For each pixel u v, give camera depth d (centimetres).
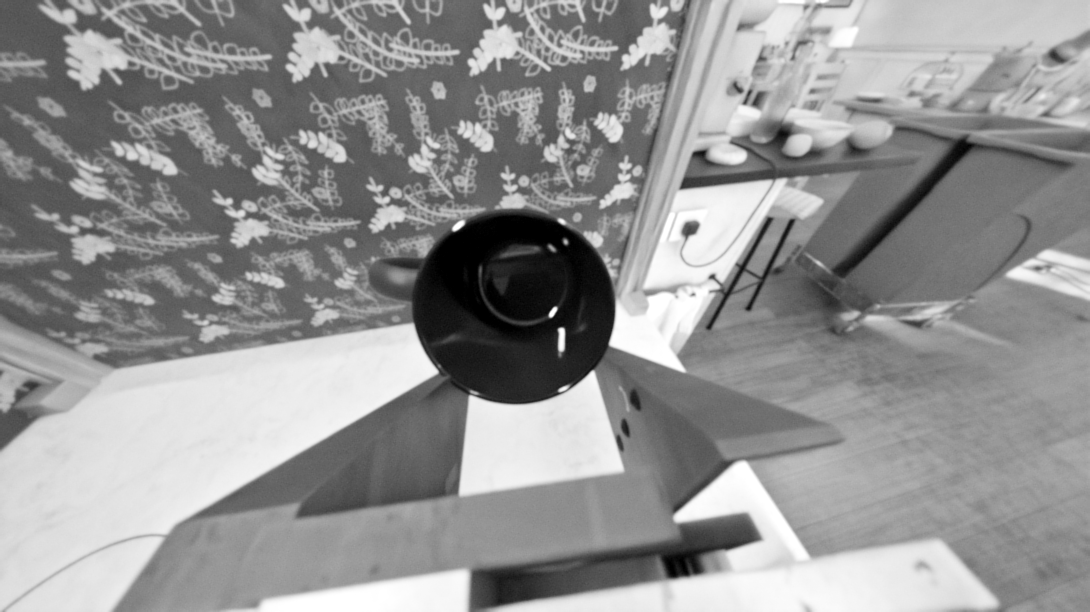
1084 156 76.0
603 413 41.6
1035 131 95.3
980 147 93.6
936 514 85.3
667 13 30.0
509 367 13.6
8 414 39.9
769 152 68.9
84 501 34.5
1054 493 88.7
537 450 38.0
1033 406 109.4
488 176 38.3
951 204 100.7
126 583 29.1
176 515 33.3
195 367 48.8
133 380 47.0
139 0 22.7
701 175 57.9
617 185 43.2
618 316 56.2
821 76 380.3
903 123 110.5
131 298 40.2
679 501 5.5
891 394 114.0
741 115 84.3
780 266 167.1
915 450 98.5
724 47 29.9
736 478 35.2
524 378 12.5
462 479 35.6
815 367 123.8
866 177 125.3
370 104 30.3
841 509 86.5
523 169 38.6
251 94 27.9
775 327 141.3
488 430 40.0
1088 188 84.3
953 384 116.8
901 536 81.6
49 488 35.6
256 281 42.3
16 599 28.2
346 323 52.0
